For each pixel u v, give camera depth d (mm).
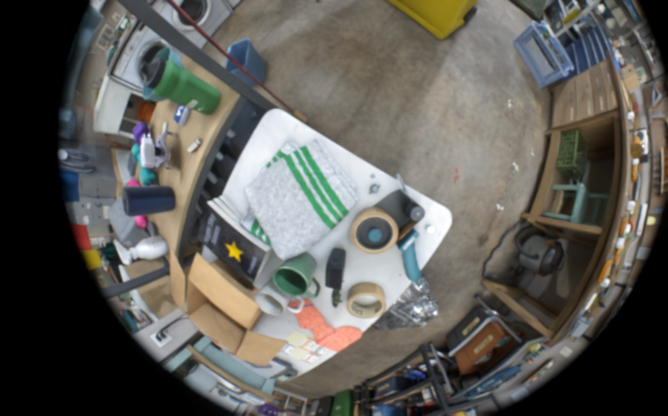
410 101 1203
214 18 1210
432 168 1130
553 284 585
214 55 1280
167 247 262
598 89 558
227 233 303
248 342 175
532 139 1171
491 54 1297
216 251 293
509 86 1247
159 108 338
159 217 281
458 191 1105
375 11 1343
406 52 1270
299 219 345
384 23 1318
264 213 345
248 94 382
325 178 371
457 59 1272
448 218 380
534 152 1152
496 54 1300
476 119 1190
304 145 405
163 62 166
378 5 1358
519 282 940
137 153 267
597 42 554
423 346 823
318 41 1282
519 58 1309
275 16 1342
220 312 285
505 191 1101
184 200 297
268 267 352
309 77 1227
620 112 328
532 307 602
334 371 750
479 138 1166
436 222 378
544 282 690
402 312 728
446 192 1104
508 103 1219
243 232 312
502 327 562
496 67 1274
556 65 959
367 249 319
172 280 203
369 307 326
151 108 1071
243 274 287
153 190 228
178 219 287
